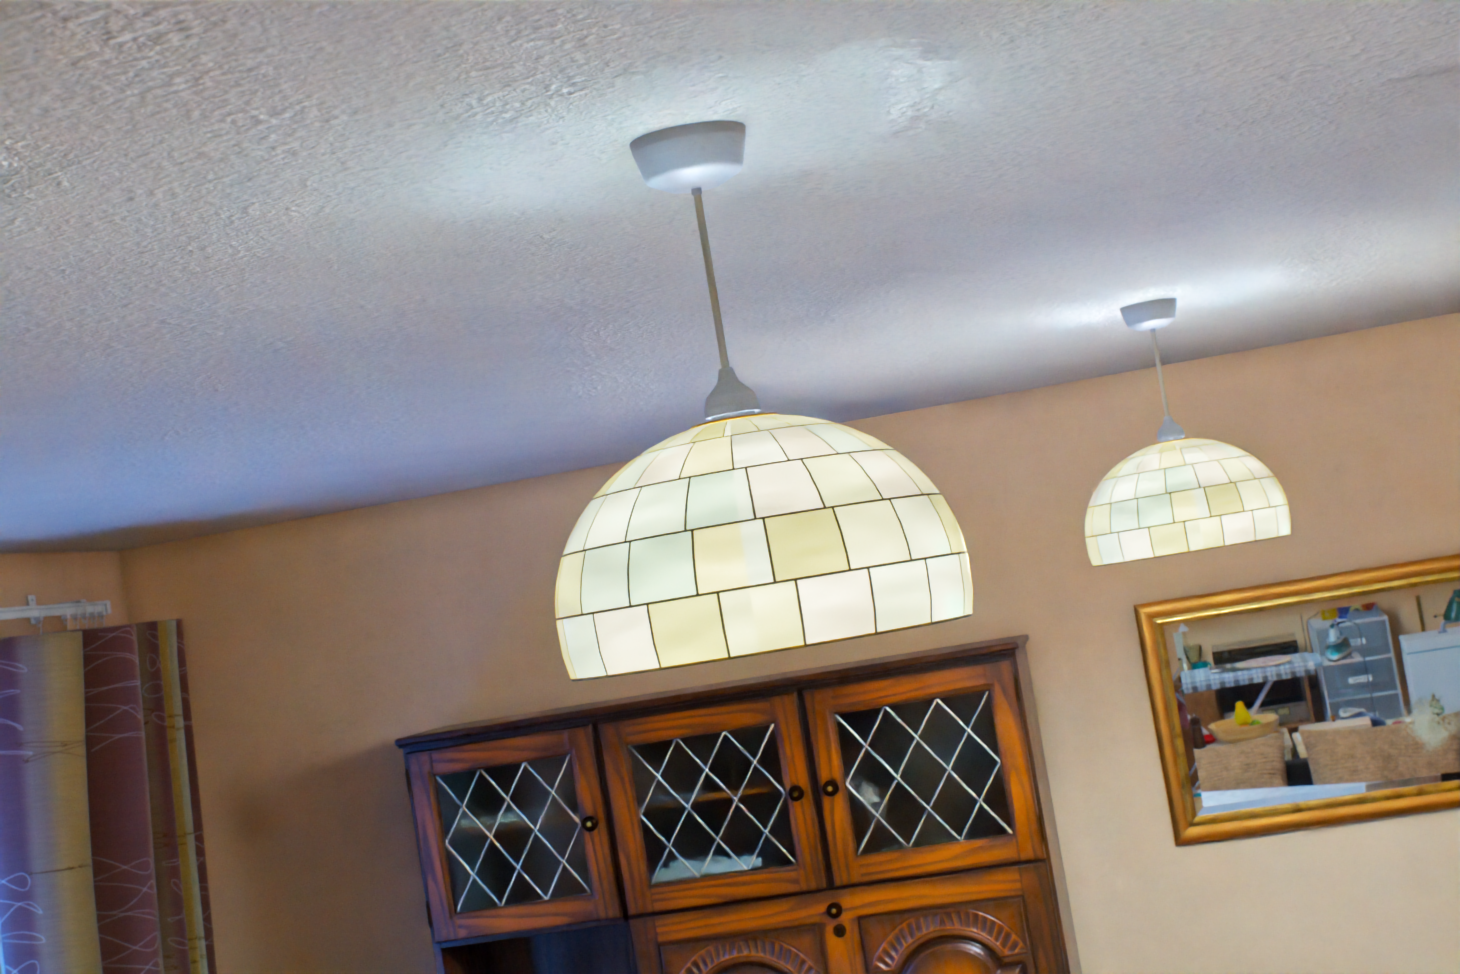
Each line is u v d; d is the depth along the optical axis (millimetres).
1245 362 4912
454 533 5236
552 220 1979
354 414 3266
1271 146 2228
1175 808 4894
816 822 4711
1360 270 3591
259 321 2274
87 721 4721
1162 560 4937
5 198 1560
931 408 5037
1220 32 1670
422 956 5232
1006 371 4411
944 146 1937
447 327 2534
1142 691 4940
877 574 1572
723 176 1704
